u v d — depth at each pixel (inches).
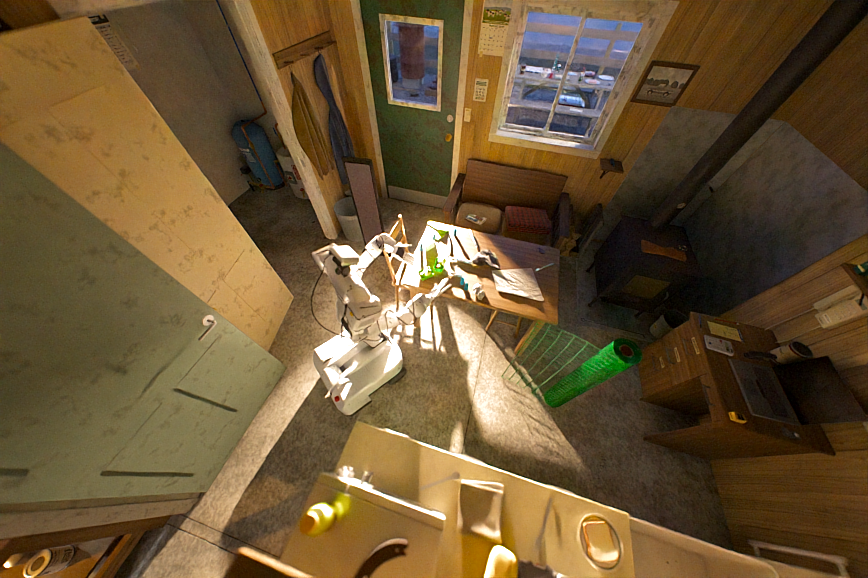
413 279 77.79
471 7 80.93
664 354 81.53
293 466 74.71
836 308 58.61
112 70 45.86
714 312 88.05
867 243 57.37
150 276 46.65
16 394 35.35
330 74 99.03
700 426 64.46
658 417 85.30
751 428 56.45
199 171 63.07
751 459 68.37
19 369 35.08
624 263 88.96
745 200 87.15
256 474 73.38
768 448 61.48
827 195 65.64
